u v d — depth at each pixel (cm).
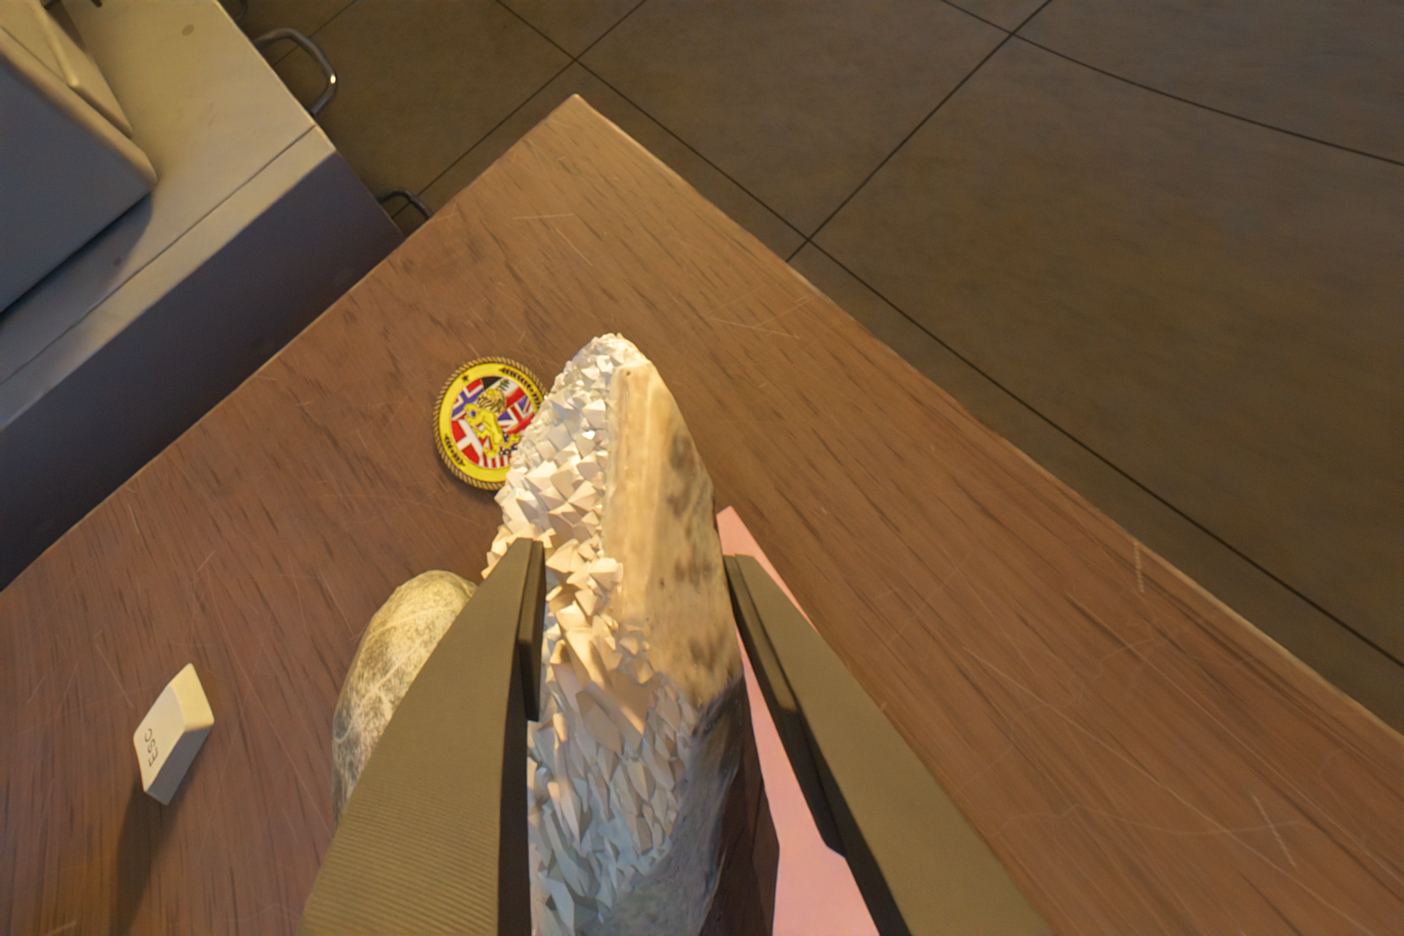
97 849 26.2
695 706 11.8
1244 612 74.0
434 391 30.3
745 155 105.4
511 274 32.0
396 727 10.0
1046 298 85.1
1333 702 21.8
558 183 33.7
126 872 25.7
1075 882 21.1
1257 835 21.2
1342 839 21.2
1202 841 21.1
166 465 32.0
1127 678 21.9
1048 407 80.4
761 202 100.9
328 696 25.6
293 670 26.3
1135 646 22.1
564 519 14.6
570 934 13.0
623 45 122.1
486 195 34.5
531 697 11.7
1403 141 88.8
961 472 23.8
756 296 28.4
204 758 26.0
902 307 88.3
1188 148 90.4
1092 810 21.3
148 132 46.6
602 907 12.9
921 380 25.2
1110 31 99.3
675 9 122.9
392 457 29.3
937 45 105.1
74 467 42.6
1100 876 21.1
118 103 49.0
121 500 31.7
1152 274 84.7
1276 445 78.0
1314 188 87.2
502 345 30.5
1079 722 21.7
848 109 104.2
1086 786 21.4
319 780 24.7
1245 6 97.9
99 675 28.3
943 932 9.2
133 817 26.1
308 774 24.8
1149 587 22.5
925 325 86.6
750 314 28.1
